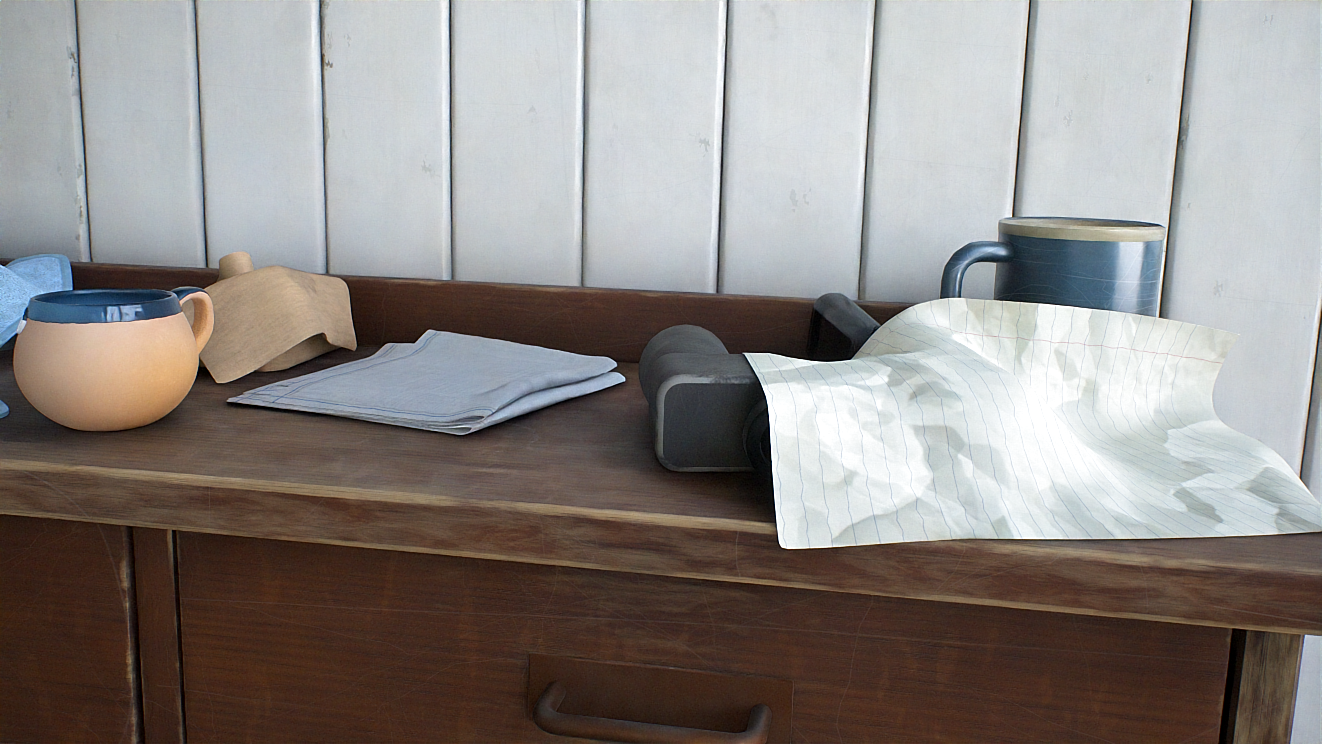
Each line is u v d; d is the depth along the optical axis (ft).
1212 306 2.303
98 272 2.631
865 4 2.322
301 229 2.625
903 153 2.359
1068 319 1.942
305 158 2.594
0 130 2.719
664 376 1.639
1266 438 2.328
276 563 1.645
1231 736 1.440
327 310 2.302
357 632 1.640
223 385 2.122
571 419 1.935
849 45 2.342
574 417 1.950
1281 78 2.210
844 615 1.505
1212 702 1.438
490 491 1.530
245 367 2.142
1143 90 2.257
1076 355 1.949
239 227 2.652
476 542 1.500
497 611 1.595
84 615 1.719
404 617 1.622
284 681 1.676
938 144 2.344
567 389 2.048
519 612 1.589
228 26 2.573
